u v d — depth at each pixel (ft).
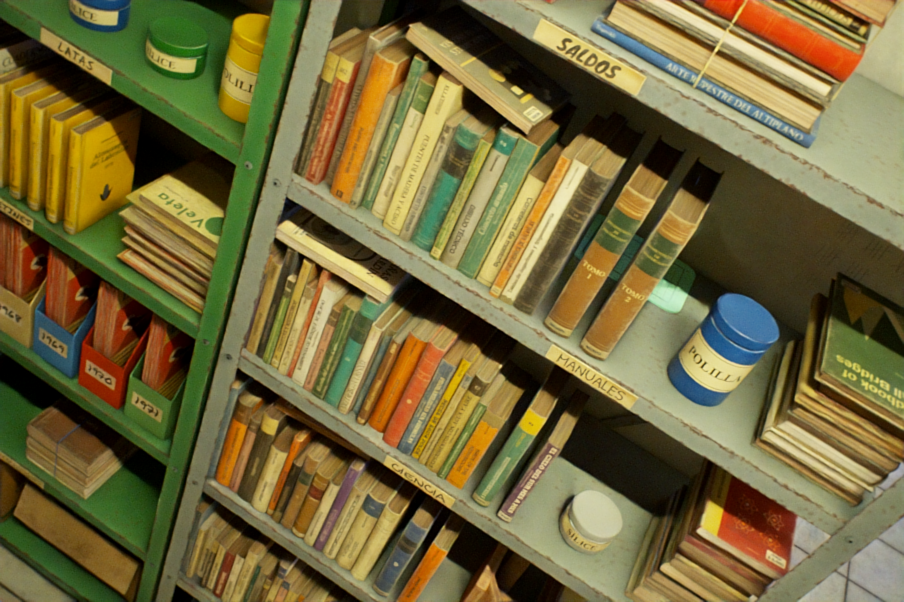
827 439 3.492
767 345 3.483
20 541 7.215
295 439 4.912
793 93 2.886
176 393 5.273
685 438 3.643
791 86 2.856
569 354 3.692
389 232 3.848
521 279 3.669
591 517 4.438
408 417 4.393
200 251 4.551
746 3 2.810
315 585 5.824
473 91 3.376
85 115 4.580
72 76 4.735
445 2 4.339
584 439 5.044
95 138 4.540
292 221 4.224
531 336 3.734
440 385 4.183
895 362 3.480
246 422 5.028
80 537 6.824
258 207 4.050
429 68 3.505
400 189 3.720
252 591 5.957
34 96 4.555
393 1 4.430
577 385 5.169
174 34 4.083
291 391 4.621
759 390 3.916
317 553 5.332
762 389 3.929
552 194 3.398
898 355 3.523
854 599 10.207
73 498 6.348
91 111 4.607
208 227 4.556
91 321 5.453
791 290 4.289
